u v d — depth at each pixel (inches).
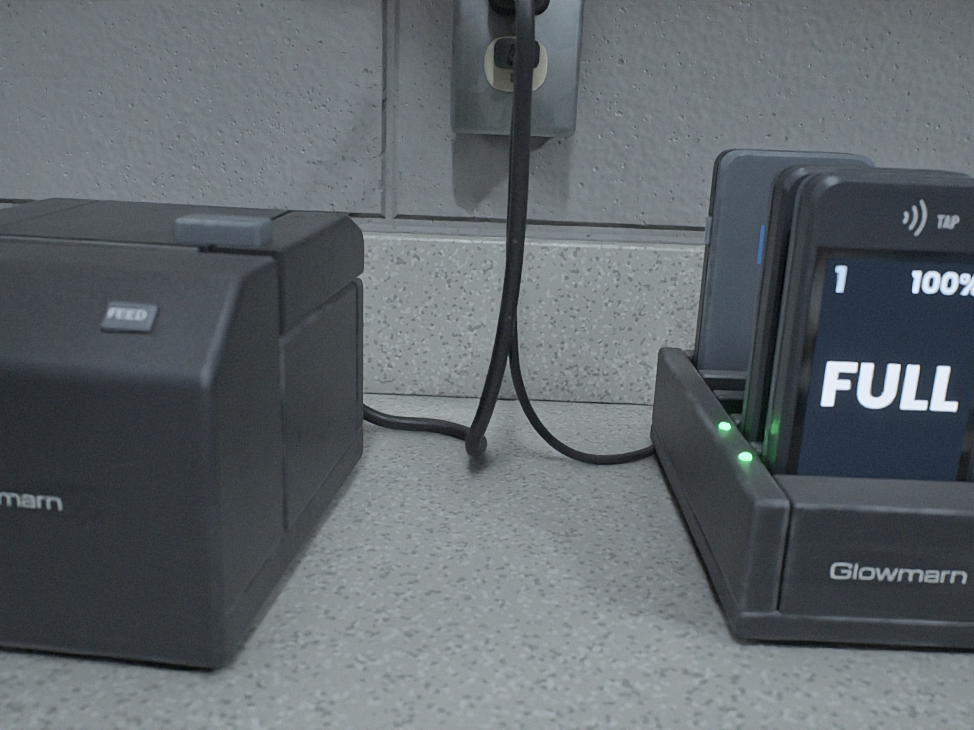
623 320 22.74
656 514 17.32
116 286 11.68
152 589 11.69
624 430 21.58
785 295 13.47
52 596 11.90
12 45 21.94
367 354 23.08
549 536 16.29
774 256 14.13
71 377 11.05
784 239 14.00
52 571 11.80
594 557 15.62
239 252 13.12
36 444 11.33
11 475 11.49
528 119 15.94
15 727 11.03
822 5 21.42
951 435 13.41
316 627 13.30
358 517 16.72
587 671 12.54
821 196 12.52
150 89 22.16
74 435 11.23
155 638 11.89
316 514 15.72
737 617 13.09
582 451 20.21
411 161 22.54
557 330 22.83
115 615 11.87
